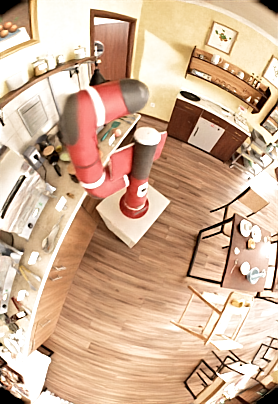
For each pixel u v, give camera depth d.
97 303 1.248
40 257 0.641
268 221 1.963
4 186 0.419
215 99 1.666
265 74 0.734
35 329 0.511
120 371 0.775
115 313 1.221
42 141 0.786
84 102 0.204
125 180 0.609
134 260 1.517
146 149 0.394
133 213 0.851
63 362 0.690
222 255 1.629
